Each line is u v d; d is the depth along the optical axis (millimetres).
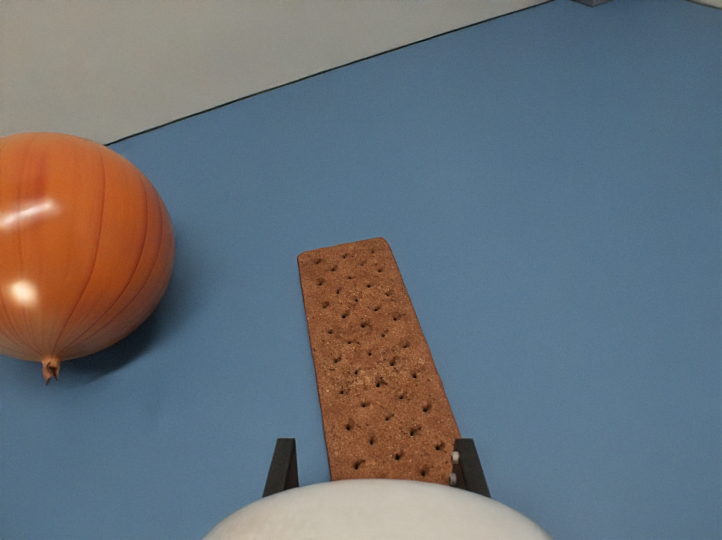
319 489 77
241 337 178
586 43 350
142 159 277
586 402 149
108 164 150
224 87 313
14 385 170
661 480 130
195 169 264
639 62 321
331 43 335
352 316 174
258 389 162
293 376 164
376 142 270
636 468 133
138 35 267
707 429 139
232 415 155
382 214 223
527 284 186
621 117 270
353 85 326
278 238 217
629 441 139
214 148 279
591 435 141
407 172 246
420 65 342
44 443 153
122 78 276
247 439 149
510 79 315
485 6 389
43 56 248
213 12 281
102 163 148
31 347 139
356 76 336
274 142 279
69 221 132
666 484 129
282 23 308
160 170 267
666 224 204
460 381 158
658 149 245
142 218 151
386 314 174
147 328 185
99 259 137
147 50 274
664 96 285
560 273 189
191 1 271
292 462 104
